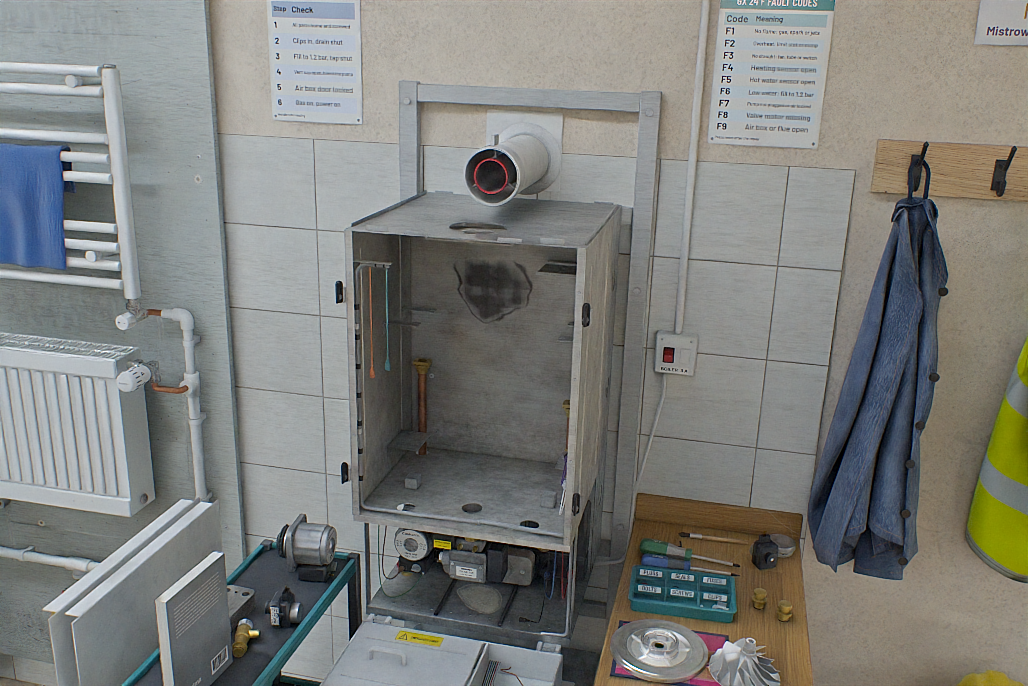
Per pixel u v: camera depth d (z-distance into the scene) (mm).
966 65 1721
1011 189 1748
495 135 1679
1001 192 1714
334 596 1812
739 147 1853
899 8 1718
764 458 2025
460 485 1882
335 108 2013
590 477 1850
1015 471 1818
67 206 2198
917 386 1795
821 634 2123
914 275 1701
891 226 1832
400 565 1888
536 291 1889
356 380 1706
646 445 2078
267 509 2361
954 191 1771
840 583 2076
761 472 2036
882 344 1766
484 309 1924
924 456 1951
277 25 1988
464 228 1692
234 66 2041
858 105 1782
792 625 1749
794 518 2034
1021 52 1695
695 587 1854
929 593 2036
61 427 2229
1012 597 1997
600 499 2072
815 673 2155
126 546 1707
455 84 1943
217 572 1520
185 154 2090
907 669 2101
